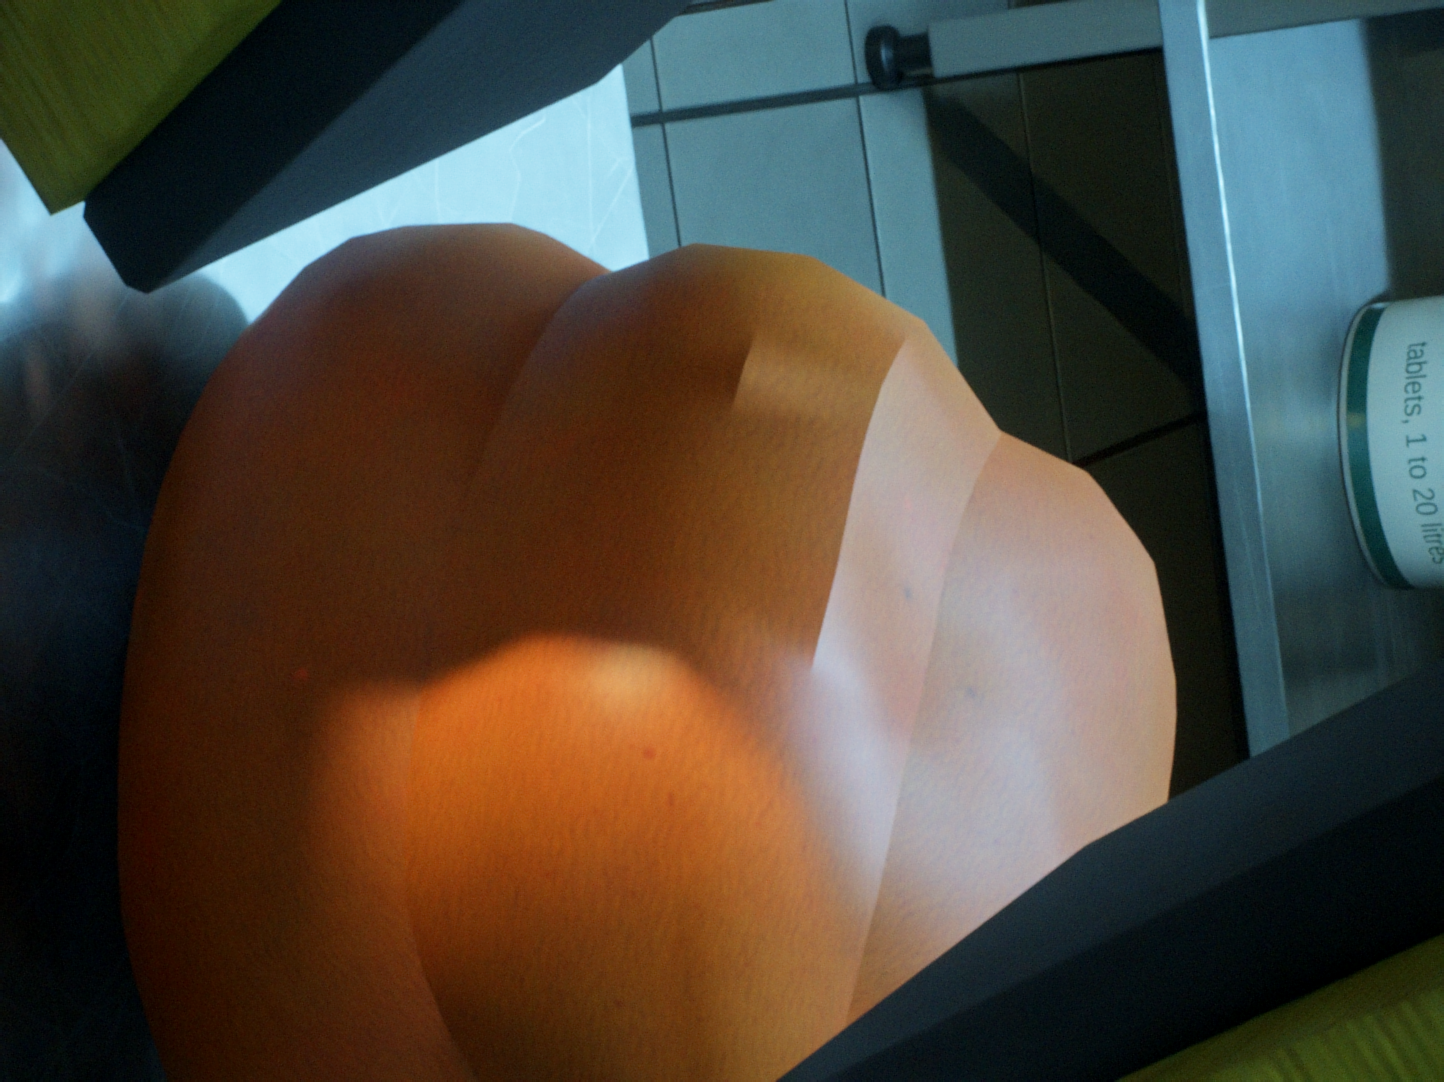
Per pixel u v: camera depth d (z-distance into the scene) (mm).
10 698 301
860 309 297
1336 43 2873
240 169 66
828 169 2652
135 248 69
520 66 71
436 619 280
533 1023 268
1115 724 299
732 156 2521
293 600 285
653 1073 267
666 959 266
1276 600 2660
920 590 286
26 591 304
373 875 272
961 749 283
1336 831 57
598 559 275
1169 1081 59
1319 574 2747
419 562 284
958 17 2691
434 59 65
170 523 301
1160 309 3212
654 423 283
